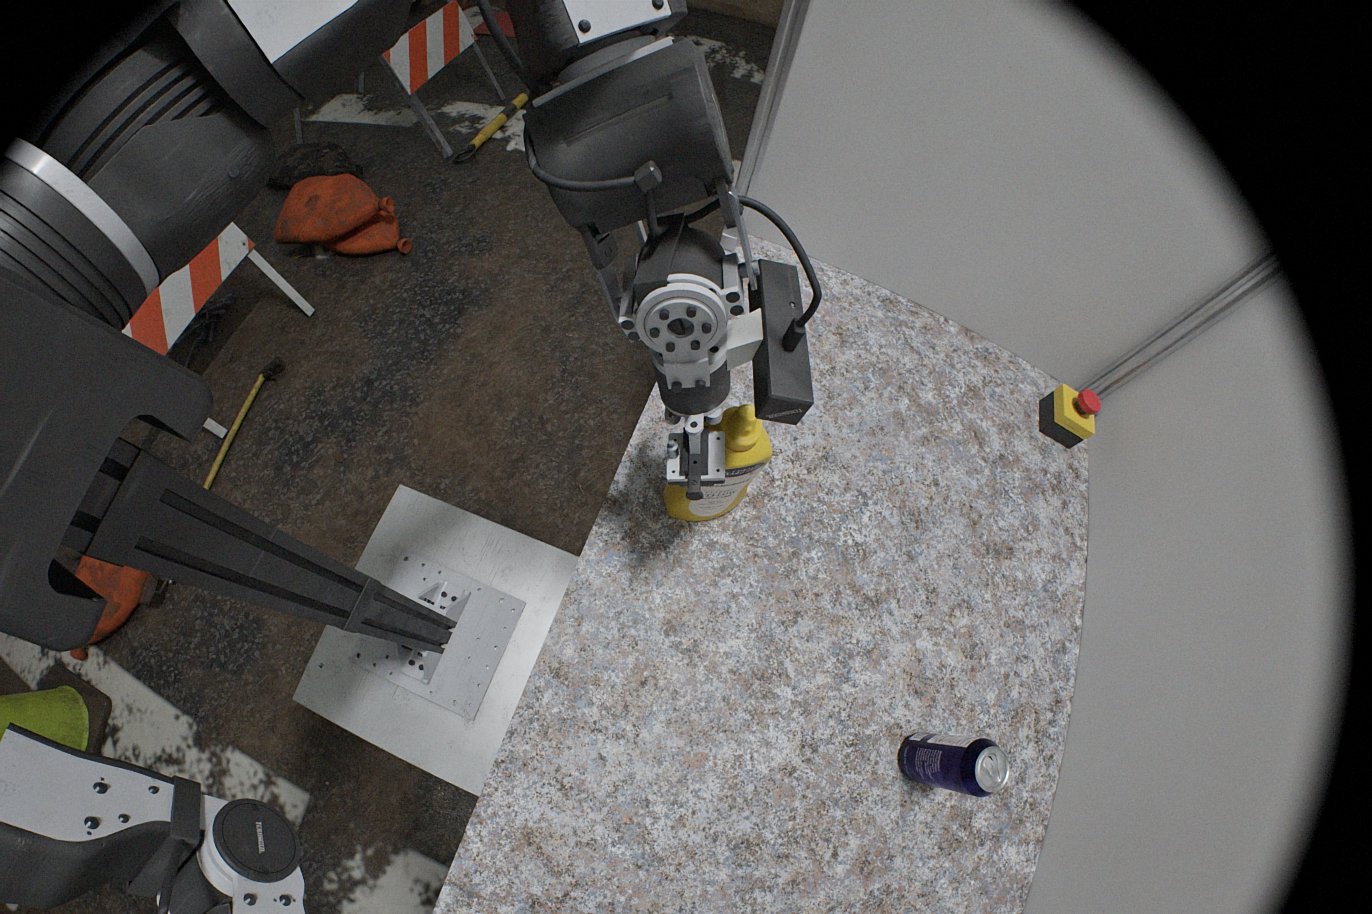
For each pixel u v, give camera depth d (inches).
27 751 5.88
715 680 20.26
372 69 76.27
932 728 19.98
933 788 19.36
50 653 46.67
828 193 21.82
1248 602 12.25
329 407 55.21
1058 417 22.42
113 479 7.12
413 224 62.94
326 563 15.18
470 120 70.05
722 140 7.40
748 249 9.02
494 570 31.97
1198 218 12.41
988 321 24.26
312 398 55.49
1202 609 14.39
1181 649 14.99
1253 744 10.60
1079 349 22.34
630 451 22.56
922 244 22.06
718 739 19.71
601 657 20.35
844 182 20.85
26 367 4.27
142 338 41.11
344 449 53.91
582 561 21.27
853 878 18.44
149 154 4.67
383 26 5.40
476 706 29.56
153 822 7.41
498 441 54.53
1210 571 14.36
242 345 57.45
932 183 18.71
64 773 6.33
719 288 9.13
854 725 19.95
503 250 61.67
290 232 55.15
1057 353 23.47
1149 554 17.98
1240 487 13.39
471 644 30.43
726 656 20.51
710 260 9.16
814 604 21.14
